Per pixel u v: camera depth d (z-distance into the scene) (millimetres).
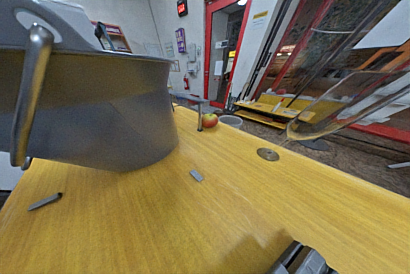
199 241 121
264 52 1508
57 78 55
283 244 119
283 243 120
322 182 184
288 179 189
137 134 129
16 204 153
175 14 1916
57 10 829
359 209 149
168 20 2108
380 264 107
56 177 192
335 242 121
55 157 107
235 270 104
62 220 137
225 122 1666
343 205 153
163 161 225
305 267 91
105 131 99
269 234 126
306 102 1542
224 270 104
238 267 105
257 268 105
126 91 87
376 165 1113
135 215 142
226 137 304
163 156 225
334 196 164
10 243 119
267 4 1095
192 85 2885
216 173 200
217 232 128
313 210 148
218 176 194
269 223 135
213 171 203
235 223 135
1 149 84
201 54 2054
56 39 906
